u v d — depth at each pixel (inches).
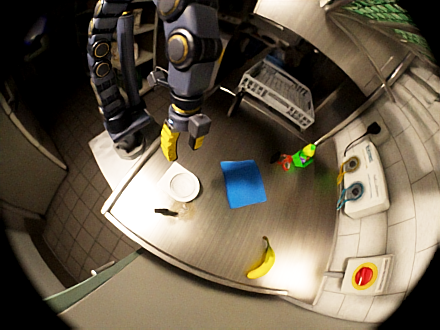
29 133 10.79
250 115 26.15
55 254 14.53
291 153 24.84
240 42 100.07
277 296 12.54
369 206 8.50
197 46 3.88
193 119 6.48
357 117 18.52
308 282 10.52
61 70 41.73
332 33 10.76
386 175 9.21
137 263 8.09
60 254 16.30
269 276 13.21
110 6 3.46
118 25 7.15
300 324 4.03
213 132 21.44
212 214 15.66
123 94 53.04
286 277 13.46
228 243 14.43
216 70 65.20
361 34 7.70
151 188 14.84
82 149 39.73
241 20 69.18
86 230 27.95
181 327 2.87
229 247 14.21
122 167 20.85
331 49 12.84
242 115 25.41
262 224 16.75
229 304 7.68
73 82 50.51
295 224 18.04
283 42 78.54
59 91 43.44
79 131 41.93
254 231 16.00
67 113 41.91
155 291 5.52
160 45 46.03
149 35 40.24
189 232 13.86
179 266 11.06
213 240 14.16
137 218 12.67
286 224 17.66
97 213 32.84
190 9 2.88
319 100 34.01
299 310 7.20
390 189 7.87
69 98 45.37
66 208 27.13
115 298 2.63
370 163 10.50
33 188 14.01
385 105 11.40
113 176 19.53
